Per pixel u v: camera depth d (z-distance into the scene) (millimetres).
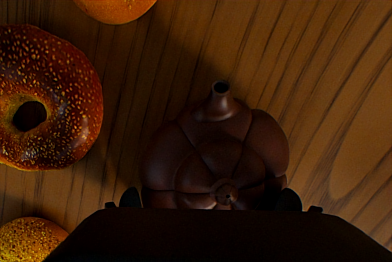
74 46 239
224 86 205
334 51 238
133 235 50
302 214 56
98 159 270
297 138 259
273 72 242
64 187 280
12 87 227
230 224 53
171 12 230
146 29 234
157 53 239
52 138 238
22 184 280
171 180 228
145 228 53
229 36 234
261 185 220
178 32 234
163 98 250
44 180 278
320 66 241
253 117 220
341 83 245
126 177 275
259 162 212
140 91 249
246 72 243
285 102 250
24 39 214
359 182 272
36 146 242
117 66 243
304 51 238
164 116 255
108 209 64
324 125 256
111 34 236
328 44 237
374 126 256
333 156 264
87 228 55
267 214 57
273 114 253
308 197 278
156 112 254
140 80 246
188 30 234
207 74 243
